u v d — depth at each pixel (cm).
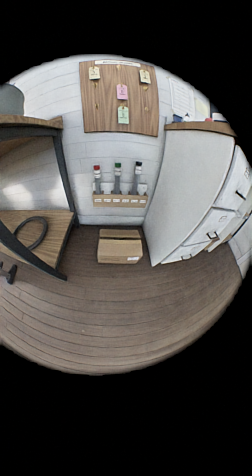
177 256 41.5
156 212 60.4
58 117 32.6
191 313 19.4
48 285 51.6
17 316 26.4
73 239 83.2
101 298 46.0
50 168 58.8
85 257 69.8
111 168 57.0
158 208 57.4
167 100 17.2
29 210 85.4
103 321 33.6
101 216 86.6
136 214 82.3
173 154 33.4
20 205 87.4
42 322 29.1
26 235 60.7
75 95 24.0
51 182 66.9
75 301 44.4
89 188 68.9
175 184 37.2
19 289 44.4
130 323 30.3
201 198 21.1
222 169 9.1
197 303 22.8
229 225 27.7
